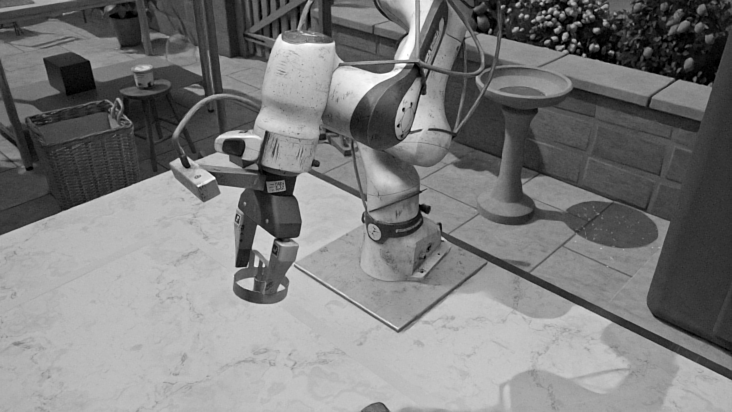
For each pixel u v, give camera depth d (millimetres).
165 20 6005
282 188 826
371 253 1326
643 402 1060
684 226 2208
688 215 2182
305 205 1618
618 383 1097
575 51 3943
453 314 1253
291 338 1192
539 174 3615
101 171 3157
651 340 1194
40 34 6088
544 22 3880
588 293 2676
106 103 3428
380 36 4109
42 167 3322
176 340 1186
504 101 2770
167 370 1120
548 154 3540
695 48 3168
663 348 1172
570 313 1256
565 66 3361
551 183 3519
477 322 1232
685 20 3179
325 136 4014
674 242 2259
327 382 1096
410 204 1257
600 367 1129
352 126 826
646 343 1183
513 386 1090
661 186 3145
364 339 1190
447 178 3567
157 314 1250
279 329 1213
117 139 3122
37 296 1297
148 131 3539
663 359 1147
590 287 2711
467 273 1351
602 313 1261
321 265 1375
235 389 1082
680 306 2334
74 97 4005
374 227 1284
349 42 4332
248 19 5261
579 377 1108
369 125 806
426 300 1272
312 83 774
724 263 2156
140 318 1240
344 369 1123
